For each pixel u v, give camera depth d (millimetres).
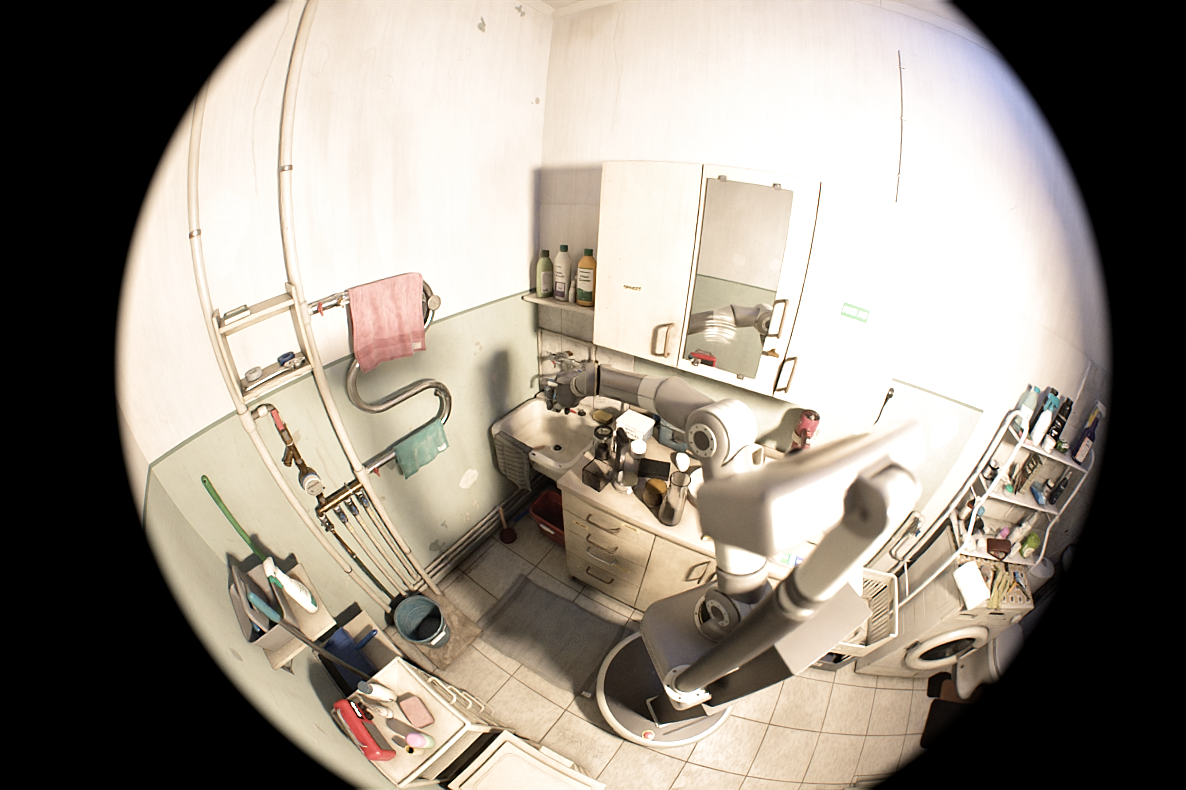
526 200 1372
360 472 892
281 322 629
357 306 780
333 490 870
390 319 899
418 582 1288
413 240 967
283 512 677
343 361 852
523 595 1472
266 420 623
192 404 383
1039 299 505
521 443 1460
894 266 592
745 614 492
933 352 855
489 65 890
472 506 1609
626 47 947
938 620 622
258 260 515
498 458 1557
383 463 983
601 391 799
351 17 372
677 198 805
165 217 200
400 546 1106
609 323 1065
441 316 1179
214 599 247
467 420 1450
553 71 1125
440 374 1248
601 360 1616
